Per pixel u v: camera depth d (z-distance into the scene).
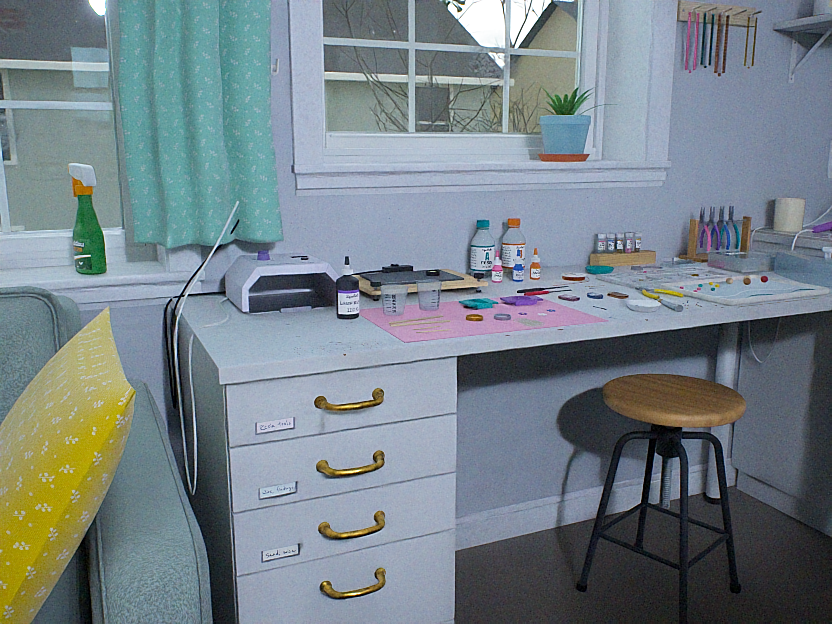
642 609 1.793
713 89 2.125
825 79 2.289
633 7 2.054
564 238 2.018
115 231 1.746
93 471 0.790
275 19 1.616
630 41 2.076
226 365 1.114
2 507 0.805
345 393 1.208
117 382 0.833
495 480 2.077
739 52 2.137
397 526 1.294
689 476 2.356
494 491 2.083
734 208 2.240
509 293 1.654
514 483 2.105
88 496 0.804
